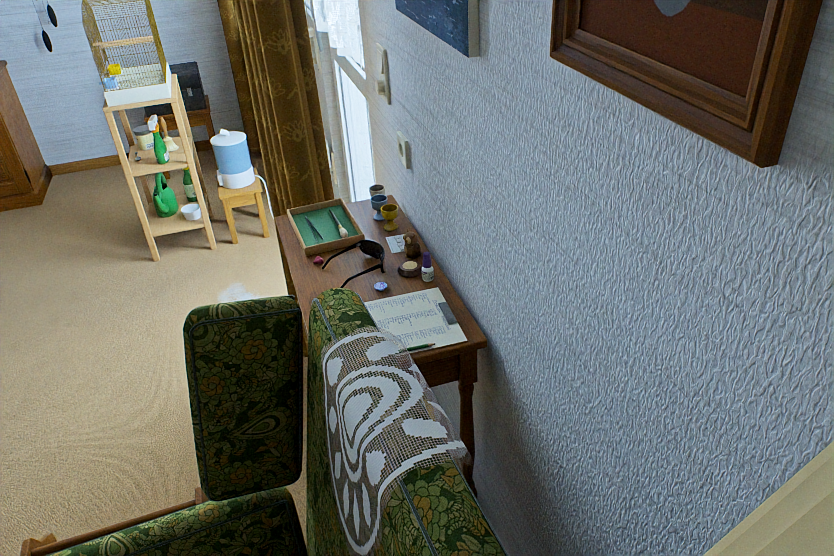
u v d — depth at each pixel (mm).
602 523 1053
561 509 1218
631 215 780
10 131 3595
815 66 496
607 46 737
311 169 1869
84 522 1951
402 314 1459
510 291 1228
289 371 1126
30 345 2693
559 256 994
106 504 2002
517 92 1011
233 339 1050
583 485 1094
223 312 1040
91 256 3276
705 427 730
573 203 914
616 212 811
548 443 1209
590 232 885
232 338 1048
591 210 870
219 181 3186
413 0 1348
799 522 143
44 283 3089
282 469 1241
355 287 1565
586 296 937
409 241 1615
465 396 1488
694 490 778
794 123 526
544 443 1229
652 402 826
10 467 2148
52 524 1952
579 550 1175
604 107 786
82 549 1209
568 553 1232
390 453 800
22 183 3711
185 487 2038
